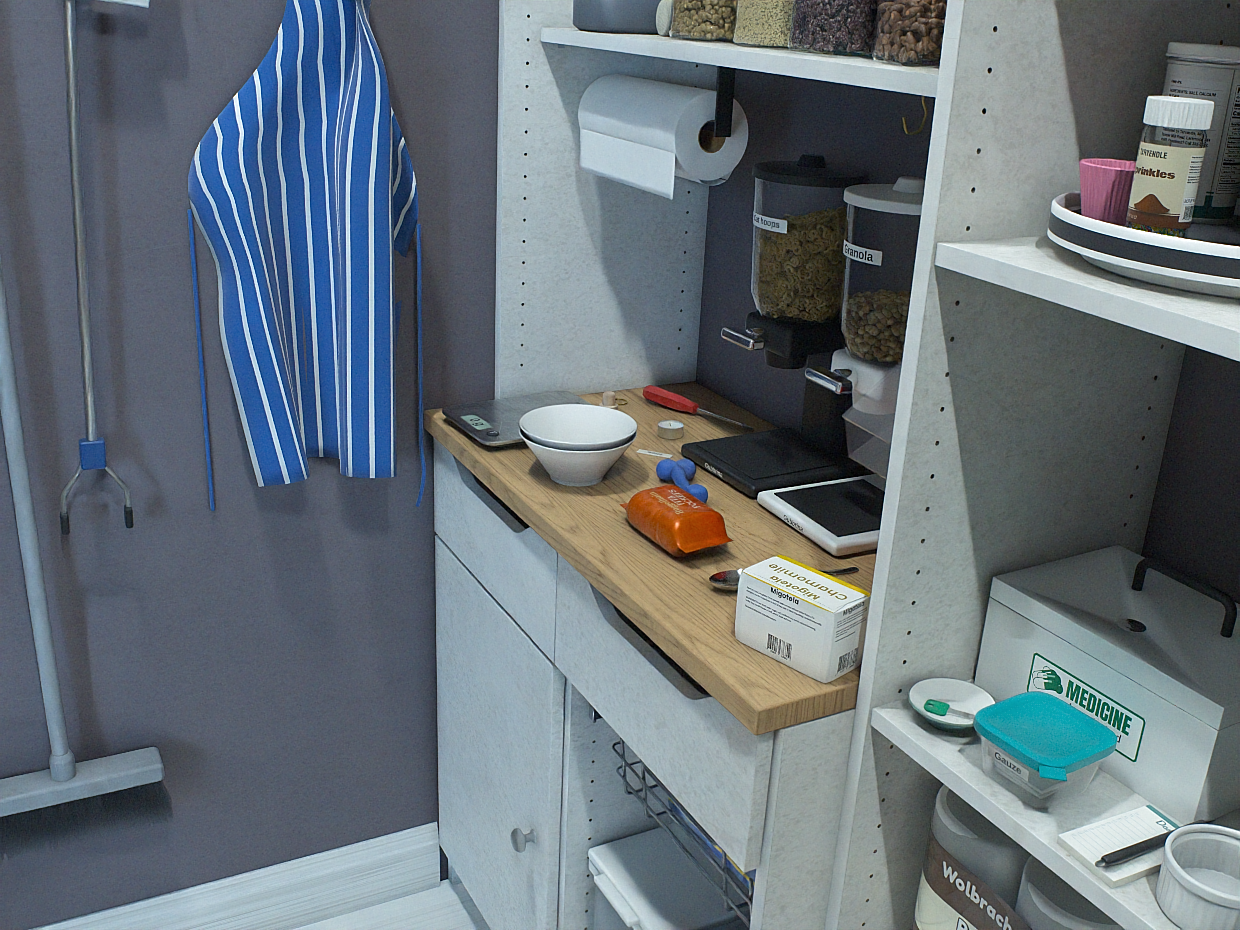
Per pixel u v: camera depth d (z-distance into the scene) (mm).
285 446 1710
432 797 2134
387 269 1659
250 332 1646
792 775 1185
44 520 1659
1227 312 827
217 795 1931
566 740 1630
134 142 1551
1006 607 1171
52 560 1682
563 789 1663
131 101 1533
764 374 1886
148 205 1585
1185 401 1227
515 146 1776
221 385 1712
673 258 1967
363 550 1906
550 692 1601
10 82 1460
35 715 1745
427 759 2101
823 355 1683
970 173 1006
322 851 2063
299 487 1820
